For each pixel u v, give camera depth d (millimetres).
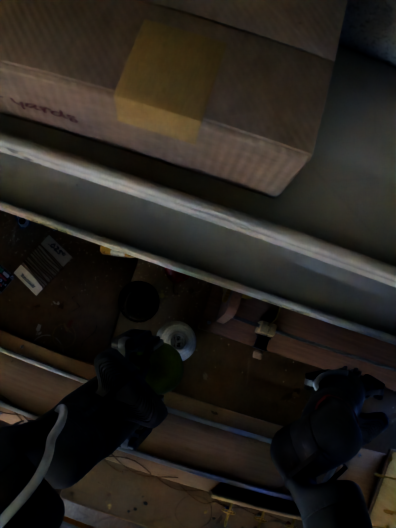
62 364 929
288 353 960
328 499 498
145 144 337
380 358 968
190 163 346
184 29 288
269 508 884
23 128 362
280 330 965
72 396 526
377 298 656
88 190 654
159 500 922
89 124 332
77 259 981
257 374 969
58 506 395
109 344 963
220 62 285
